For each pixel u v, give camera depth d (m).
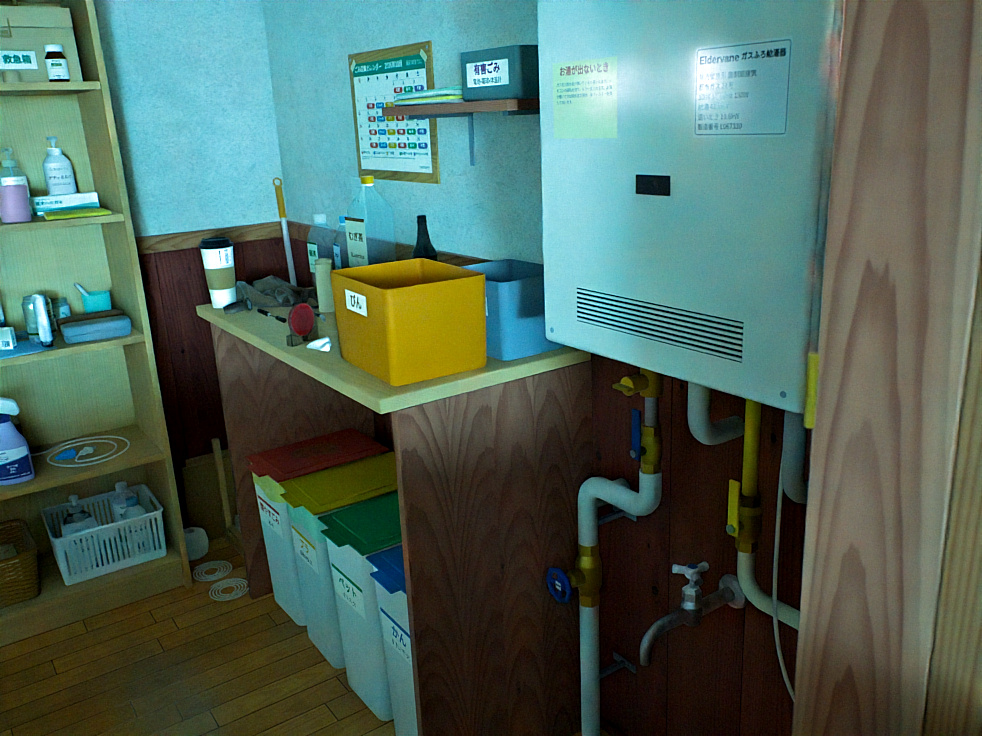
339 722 1.922
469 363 1.509
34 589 2.301
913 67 0.558
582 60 1.136
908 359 0.602
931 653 0.637
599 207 1.167
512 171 1.737
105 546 2.563
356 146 2.264
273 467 2.208
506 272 1.749
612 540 1.701
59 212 2.180
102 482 2.606
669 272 1.085
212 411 2.772
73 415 2.516
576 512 1.705
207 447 2.789
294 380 2.354
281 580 2.314
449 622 1.576
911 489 0.620
